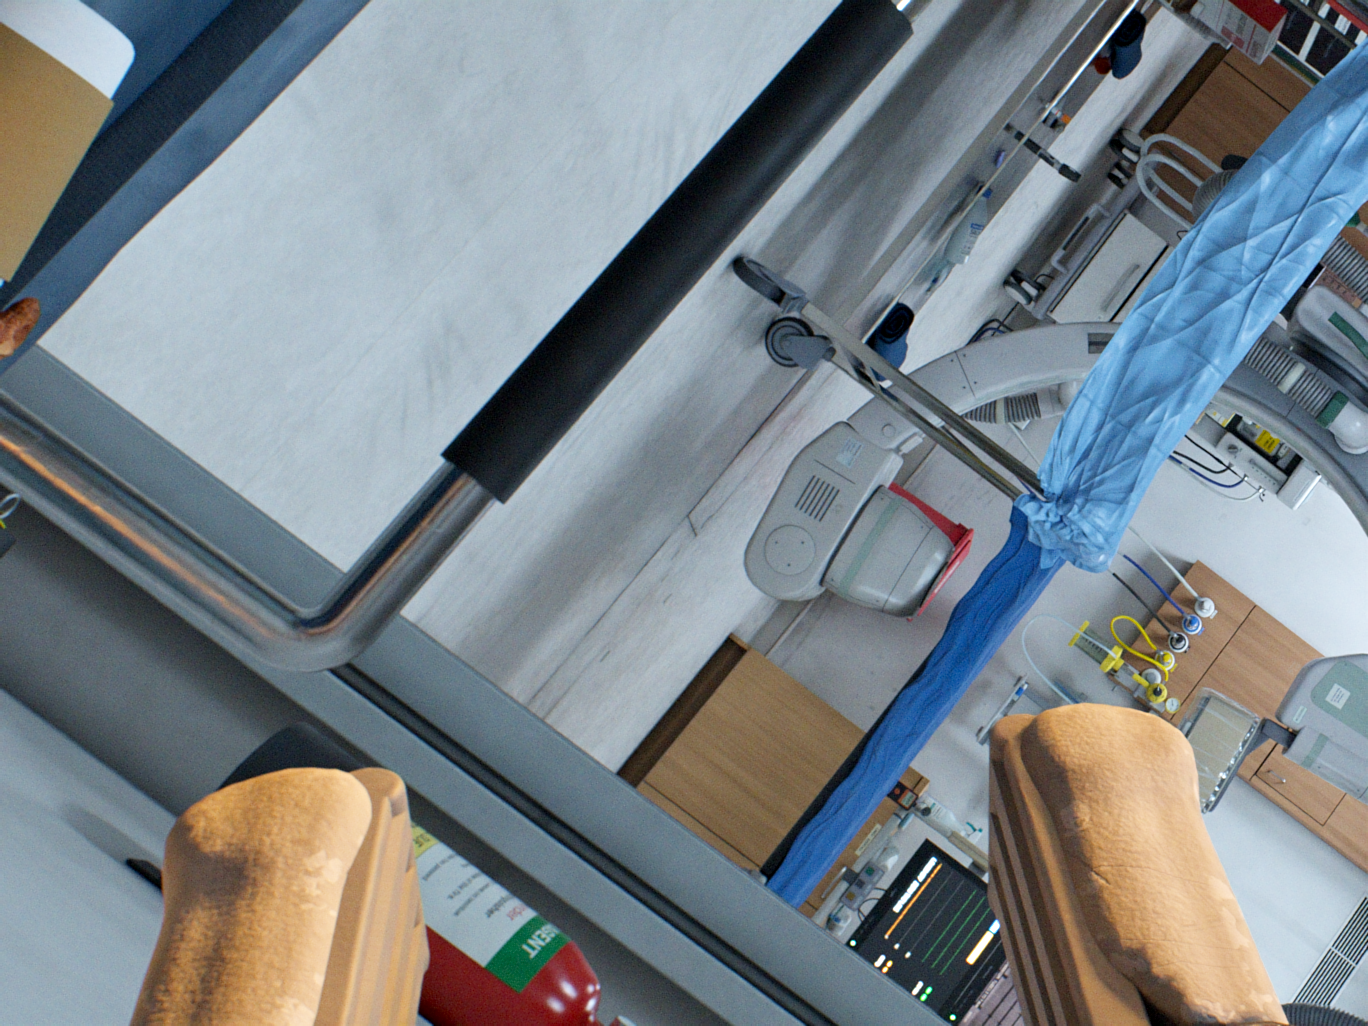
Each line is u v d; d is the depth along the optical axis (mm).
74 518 833
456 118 3074
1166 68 8391
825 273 5680
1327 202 5009
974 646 6010
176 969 126
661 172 4002
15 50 600
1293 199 5000
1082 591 8991
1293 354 6155
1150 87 8357
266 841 134
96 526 835
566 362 899
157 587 850
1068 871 140
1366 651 9170
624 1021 1687
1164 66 8316
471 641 5026
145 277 2606
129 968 1334
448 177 3185
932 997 6876
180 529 848
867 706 8744
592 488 5064
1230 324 4958
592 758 2197
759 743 8150
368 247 3103
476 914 1647
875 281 4900
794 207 4977
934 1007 6869
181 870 133
